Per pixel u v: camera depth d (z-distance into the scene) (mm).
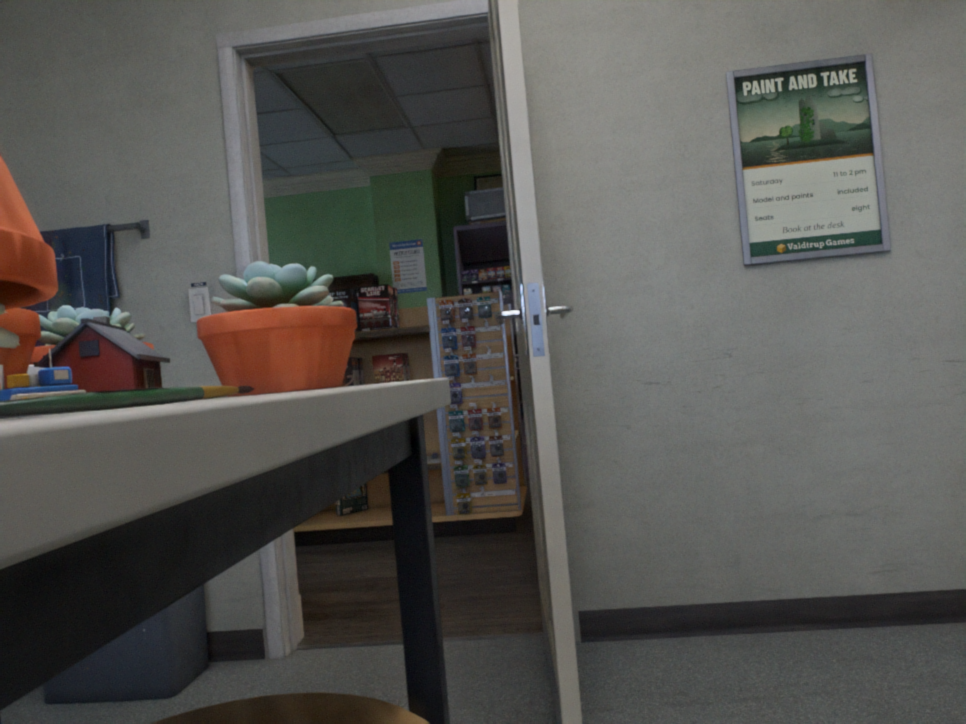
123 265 2554
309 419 341
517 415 4908
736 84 2347
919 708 1775
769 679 2001
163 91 2542
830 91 2319
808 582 2328
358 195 6420
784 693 1913
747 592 2347
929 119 2298
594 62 2399
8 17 2599
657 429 2376
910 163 2303
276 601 2485
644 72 2383
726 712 1840
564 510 2404
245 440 270
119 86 2558
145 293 2546
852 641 2204
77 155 2572
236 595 2511
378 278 6106
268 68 4213
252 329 514
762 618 2338
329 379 553
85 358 488
